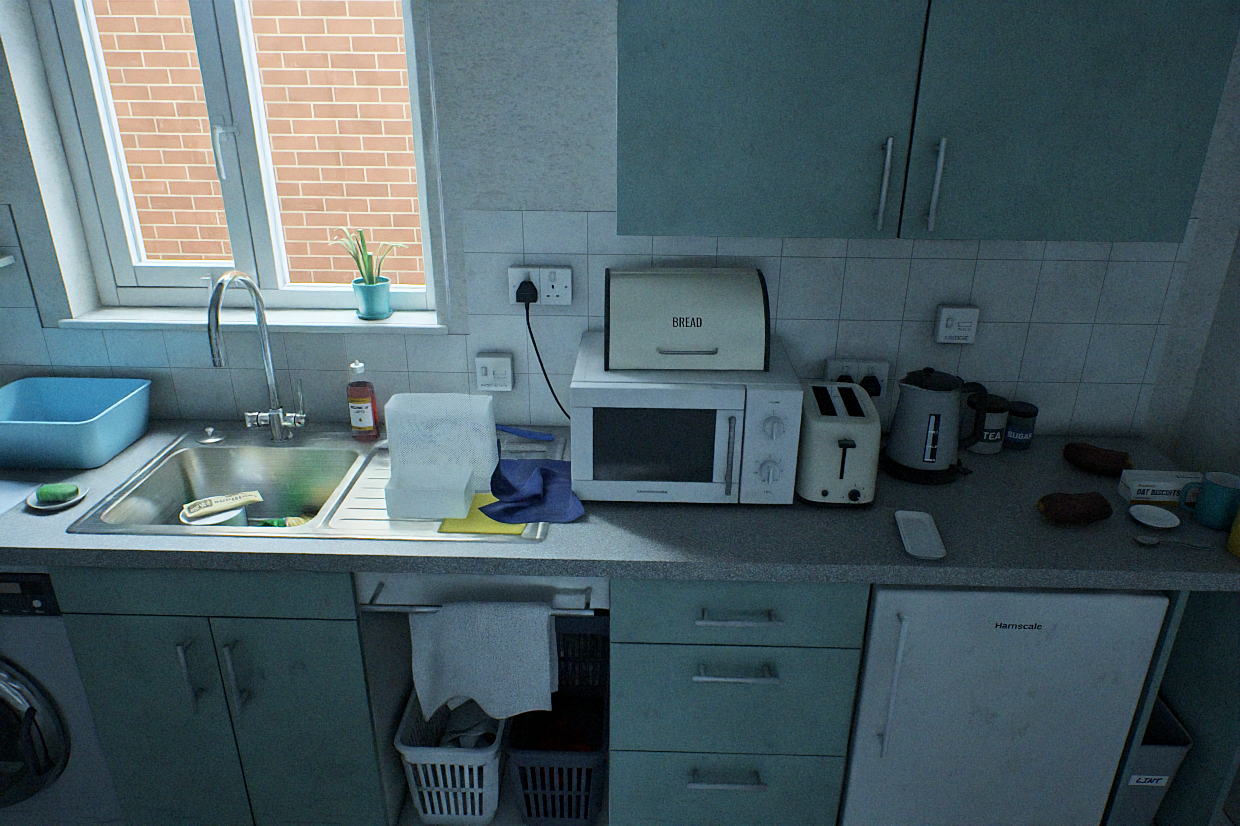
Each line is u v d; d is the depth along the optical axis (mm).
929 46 1517
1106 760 1750
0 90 1879
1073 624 1621
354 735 1797
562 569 1596
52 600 1695
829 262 1969
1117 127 1562
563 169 1911
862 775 1785
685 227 1656
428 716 1648
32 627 1728
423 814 1954
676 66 1542
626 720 1760
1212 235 1928
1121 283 1968
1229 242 1933
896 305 2004
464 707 2330
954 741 1742
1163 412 2099
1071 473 1925
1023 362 2050
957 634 1637
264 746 1816
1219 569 1569
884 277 1979
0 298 2061
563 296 1981
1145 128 1561
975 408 1990
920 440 1850
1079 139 1572
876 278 1980
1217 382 1984
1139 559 1598
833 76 1541
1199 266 1956
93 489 1823
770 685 1714
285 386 2130
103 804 1918
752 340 1731
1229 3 1477
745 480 1734
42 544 1619
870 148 1588
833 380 2044
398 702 1979
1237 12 1482
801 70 1539
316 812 1888
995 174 1600
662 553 1606
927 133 1575
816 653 1679
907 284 1984
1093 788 1780
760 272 1823
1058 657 1652
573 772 1880
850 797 1812
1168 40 1503
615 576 1598
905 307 2005
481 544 1630
